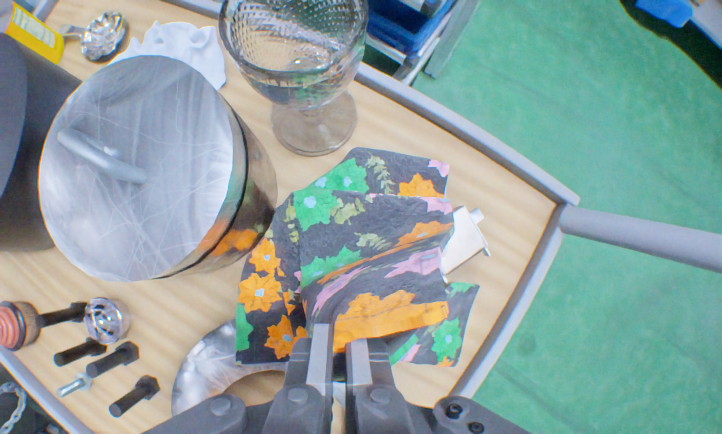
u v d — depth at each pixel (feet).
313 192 0.926
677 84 2.513
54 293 1.237
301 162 1.108
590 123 2.733
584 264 2.698
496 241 1.000
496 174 1.009
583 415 2.590
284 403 0.255
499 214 1.002
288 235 0.996
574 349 2.666
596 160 2.712
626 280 2.598
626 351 2.548
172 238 0.633
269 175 0.948
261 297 1.003
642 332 2.522
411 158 1.009
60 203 0.679
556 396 2.666
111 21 1.234
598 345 2.618
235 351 0.905
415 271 0.401
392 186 0.987
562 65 2.799
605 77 2.706
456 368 0.999
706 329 2.330
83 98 0.686
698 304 2.379
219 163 0.629
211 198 0.628
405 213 0.893
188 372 0.999
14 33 1.022
